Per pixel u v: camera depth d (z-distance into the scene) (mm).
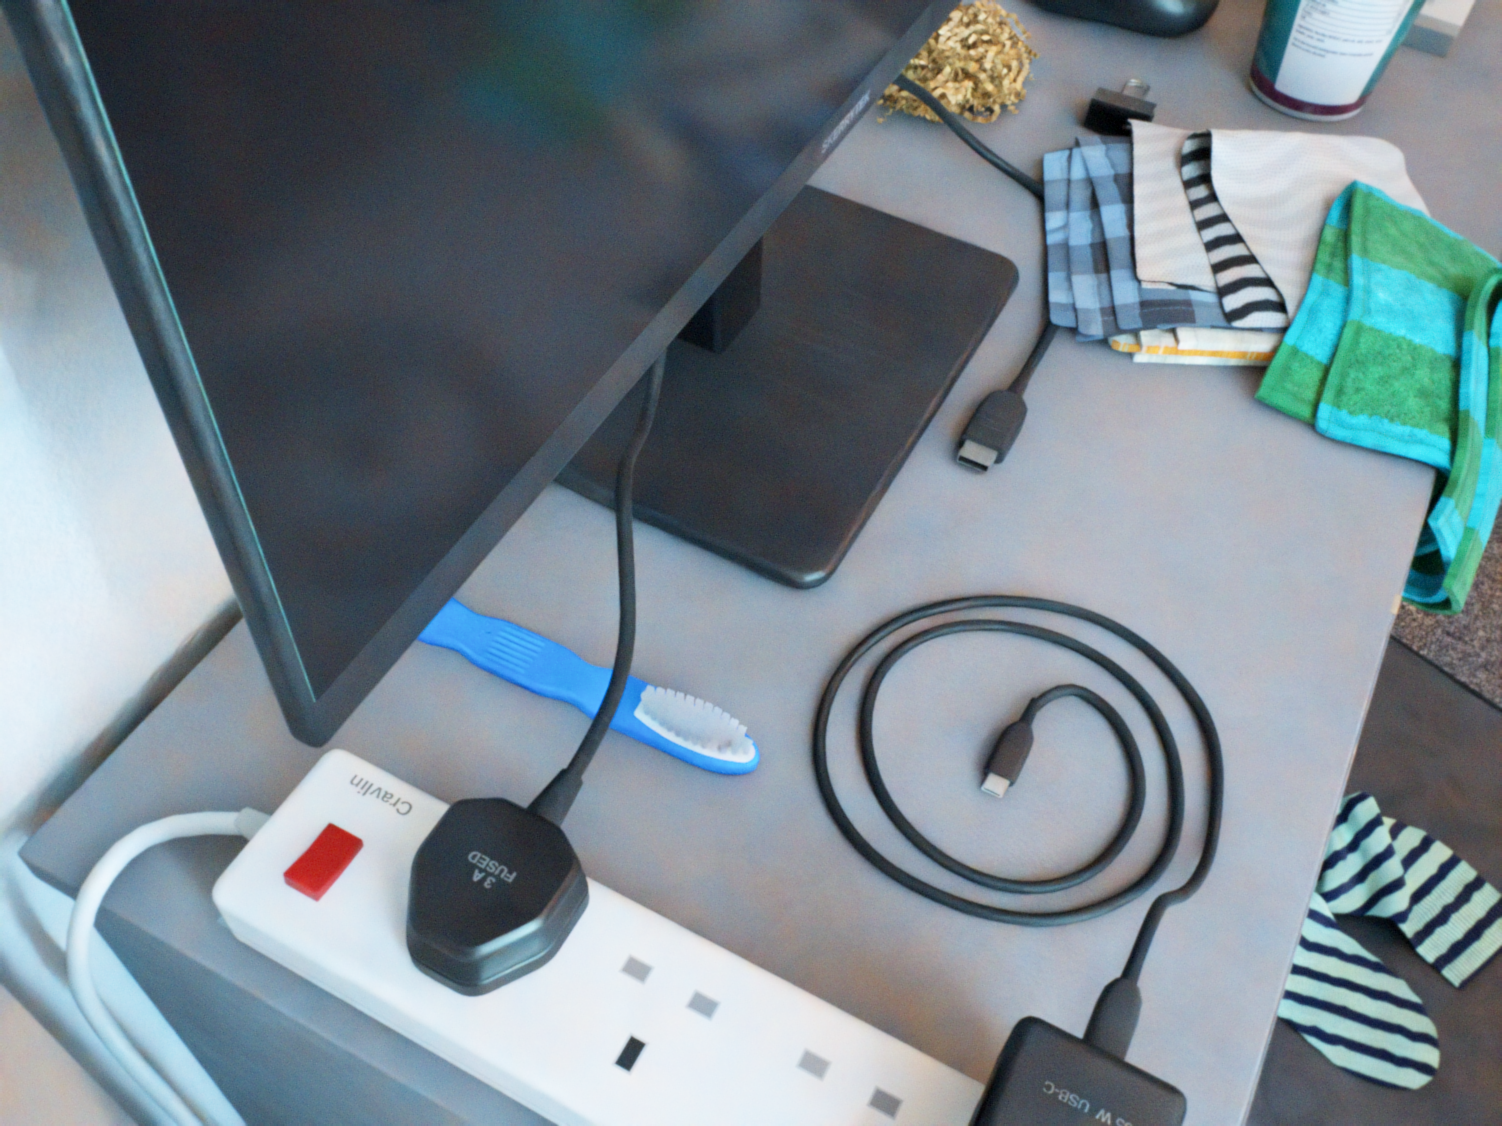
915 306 630
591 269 372
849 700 511
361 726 494
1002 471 586
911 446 579
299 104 244
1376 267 634
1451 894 763
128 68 208
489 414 354
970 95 737
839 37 469
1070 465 590
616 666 456
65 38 197
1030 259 674
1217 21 819
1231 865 477
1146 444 600
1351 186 660
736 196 444
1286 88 749
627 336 411
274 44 233
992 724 508
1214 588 553
